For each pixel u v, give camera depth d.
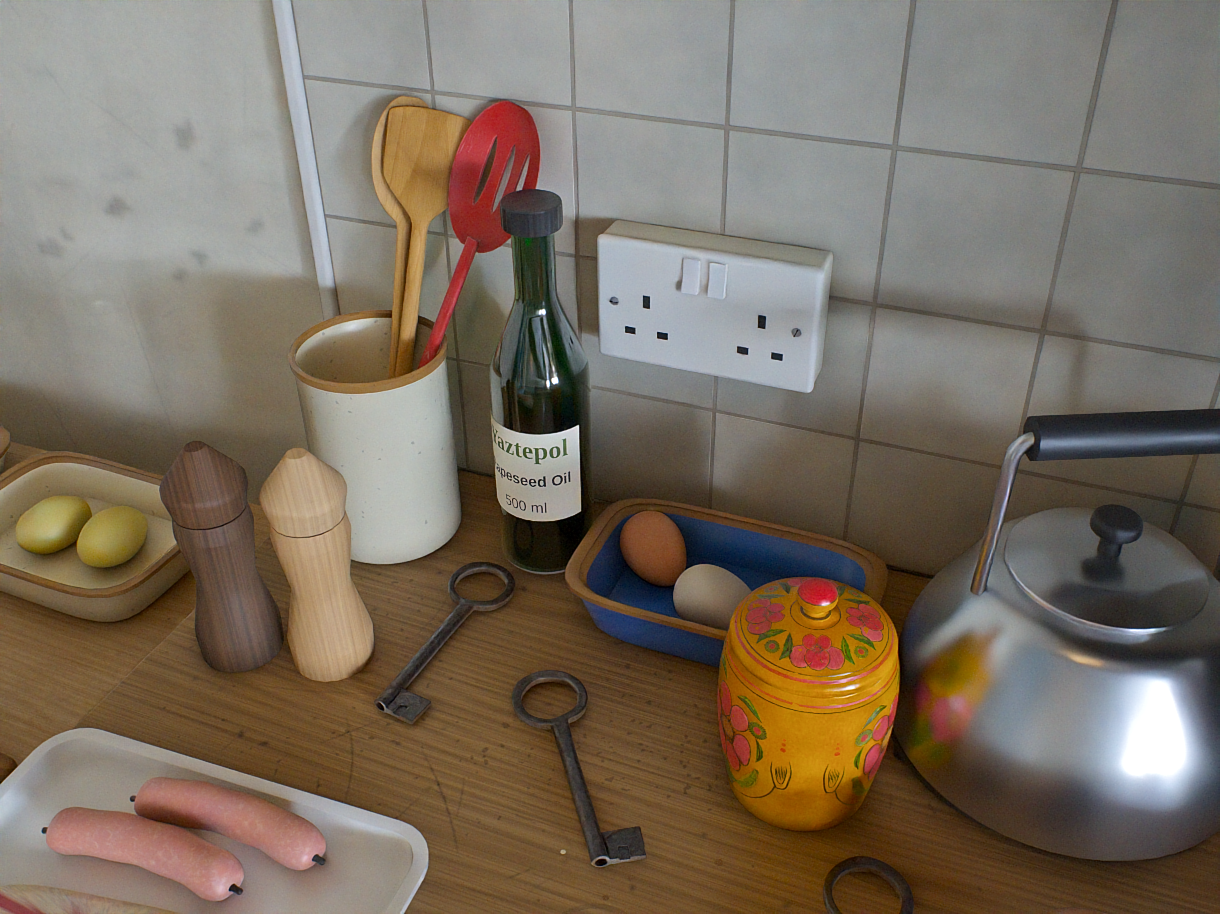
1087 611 0.596
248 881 0.631
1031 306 0.702
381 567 0.847
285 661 0.770
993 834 0.652
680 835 0.654
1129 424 0.573
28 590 0.878
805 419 0.803
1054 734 0.595
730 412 0.822
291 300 0.932
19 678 0.830
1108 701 0.586
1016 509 0.778
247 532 0.721
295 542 0.696
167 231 0.943
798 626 0.609
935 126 0.668
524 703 0.737
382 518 0.823
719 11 0.679
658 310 0.760
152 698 0.744
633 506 0.840
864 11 0.649
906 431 0.778
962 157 0.671
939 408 0.760
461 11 0.739
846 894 0.622
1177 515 0.738
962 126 0.662
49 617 0.882
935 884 0.627
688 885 0.628
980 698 0.617
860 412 0.784
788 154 0.708
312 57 0.797
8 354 1.103
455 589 0.826
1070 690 0.591
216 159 0.885
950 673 0.634
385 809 0.671
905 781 0.683
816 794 0.628
